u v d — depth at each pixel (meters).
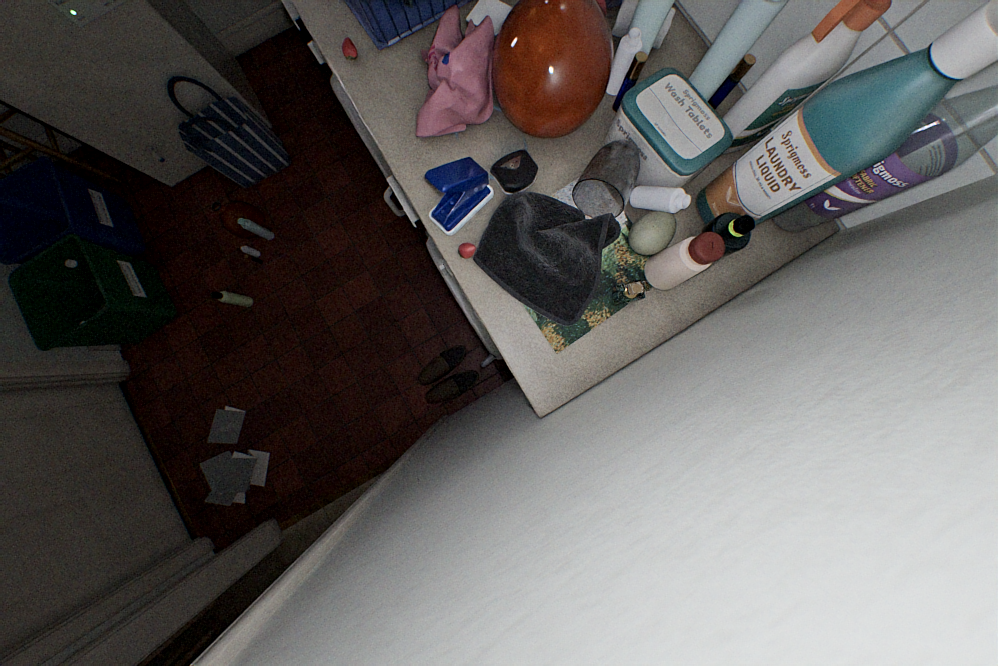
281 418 1.321
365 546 0.335
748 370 0.226
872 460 0.108
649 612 0.105
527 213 0.418
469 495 0.311
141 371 1.340
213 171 1.422
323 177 1.416
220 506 1.288
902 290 0.202
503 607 0.144
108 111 1.028
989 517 0.075
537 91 0.365
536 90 0.365
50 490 0.974
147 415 1.323
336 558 0.349
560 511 0.196
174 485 1.296
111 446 1.187
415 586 0.204
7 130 1.082
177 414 1.323
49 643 0.779
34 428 1.019
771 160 0.320
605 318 0.437
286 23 1.467
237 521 1.283
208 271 1.379
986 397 0.104
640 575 0.120
